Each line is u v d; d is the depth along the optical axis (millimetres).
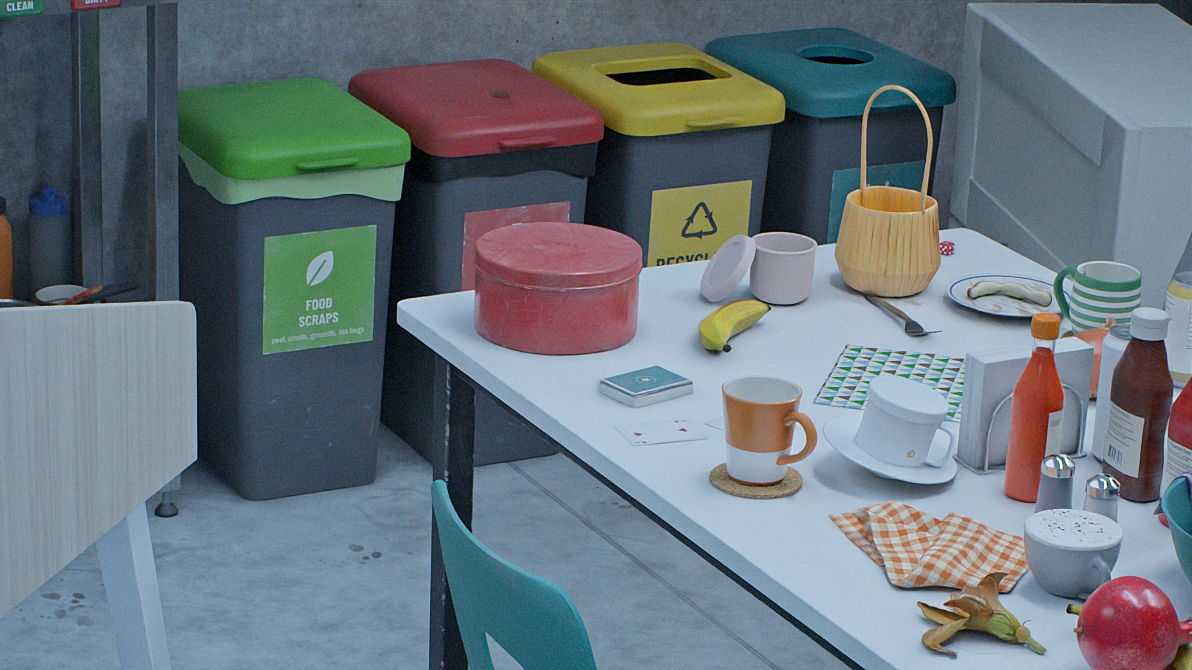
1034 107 5086
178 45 5267
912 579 3185
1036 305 3999
